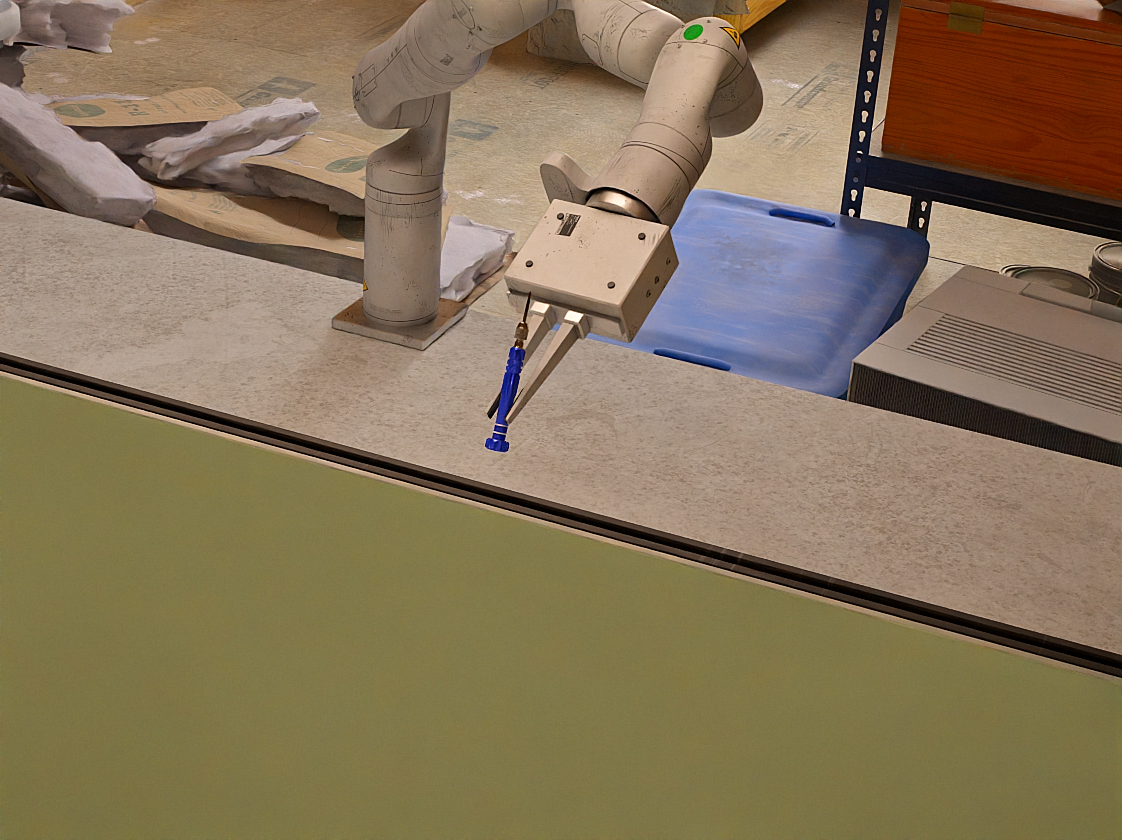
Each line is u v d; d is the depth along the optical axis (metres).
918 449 2.330
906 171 3.759
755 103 1.778
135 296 2.557
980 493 2.248
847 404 2.418
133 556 1.168
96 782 1.258
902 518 2.189
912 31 3.682
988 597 2.060
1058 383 3.040
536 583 1.062
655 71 1.757
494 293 4.338
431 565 1.084
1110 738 0.965
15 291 2.548
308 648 1.143
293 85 5.428
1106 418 2.948
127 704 1.219
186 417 1.123
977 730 0.993
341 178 4.133
